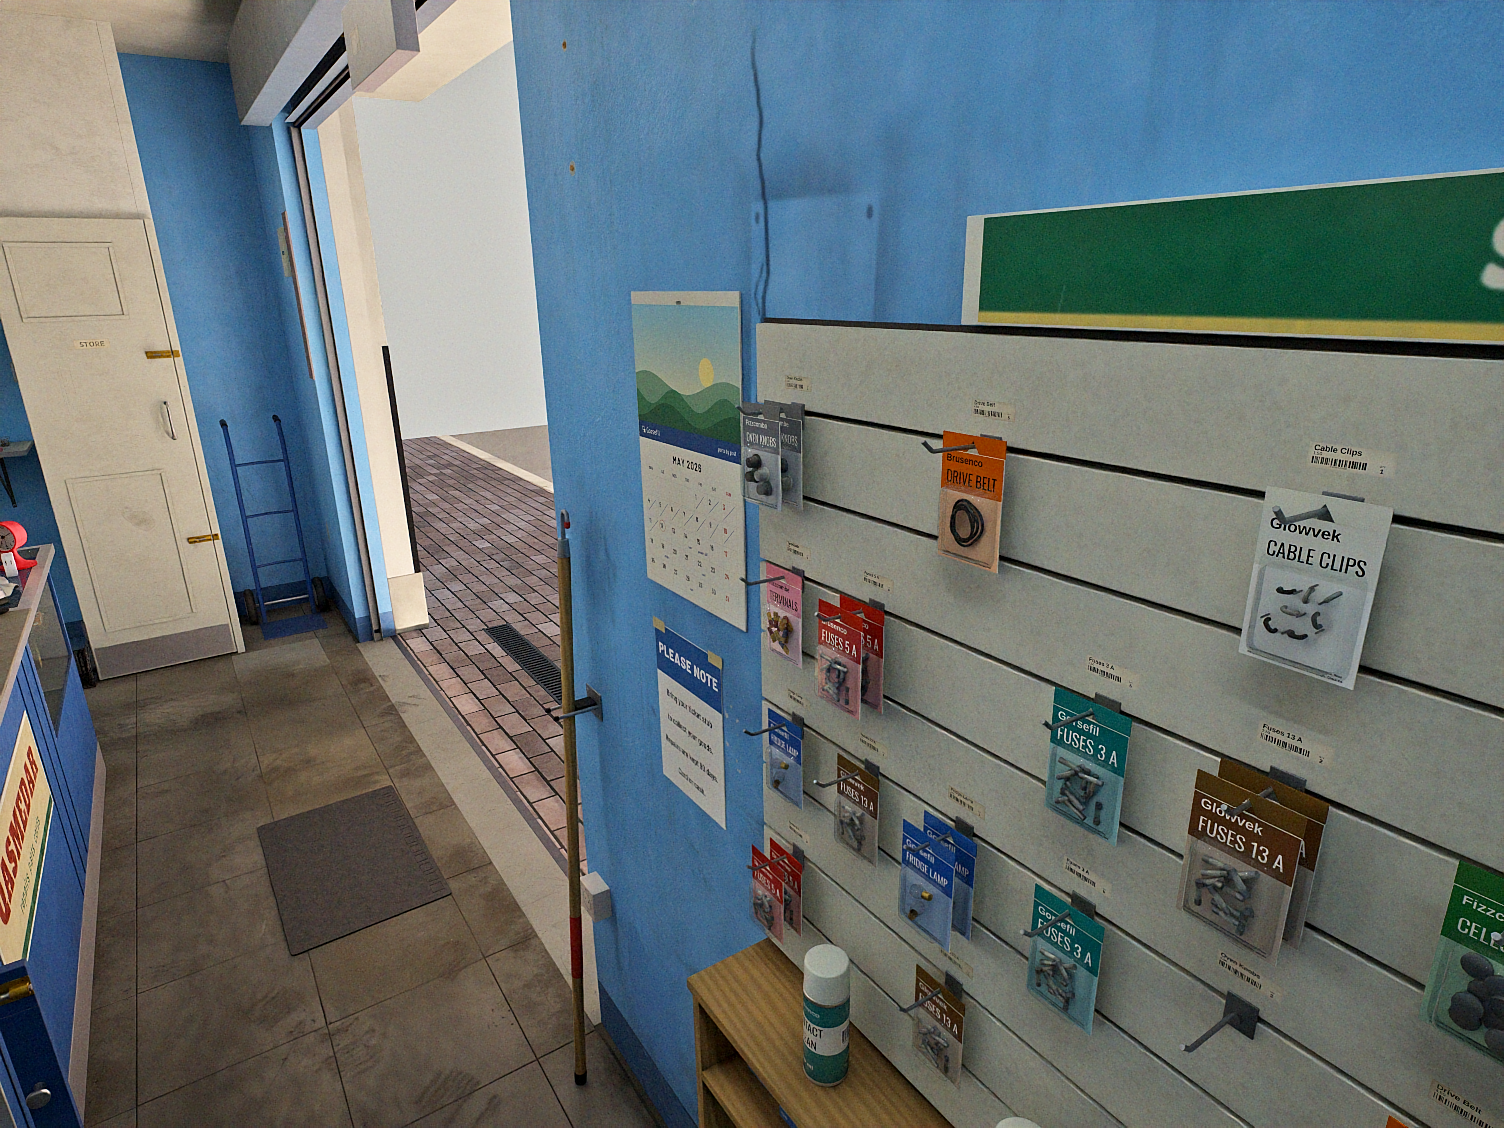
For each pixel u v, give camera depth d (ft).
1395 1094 1.947
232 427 15.595
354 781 10.819
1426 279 1.615
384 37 5.974
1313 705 1.937
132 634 13.799
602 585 5.424
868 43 2.751
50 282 12.205
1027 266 2.328
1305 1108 2.132
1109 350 2.187
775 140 3.221
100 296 12.546
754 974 4.143
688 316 3.940
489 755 11.365
